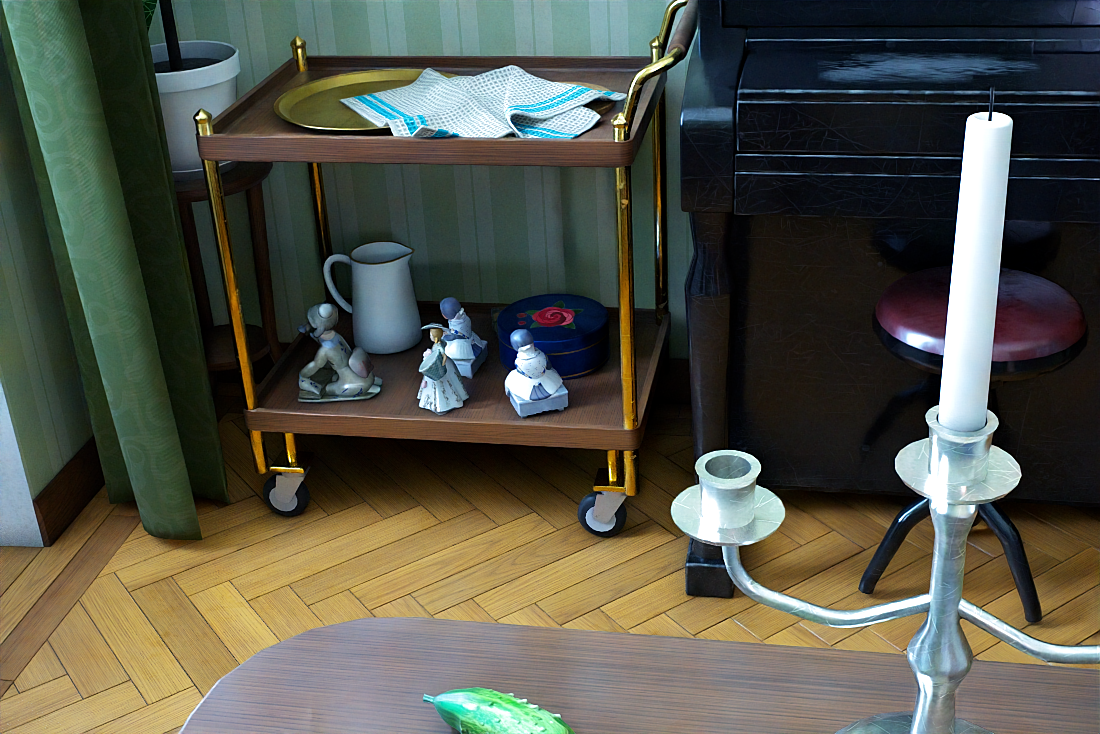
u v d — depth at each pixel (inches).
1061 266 81.20
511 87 85.99
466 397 91.78
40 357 91.97
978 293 24.38
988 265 24.16
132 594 88.16
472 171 101.16
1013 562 80.27
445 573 88.56
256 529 93.97
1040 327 73.38
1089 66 70.76
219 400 110.27
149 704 78.94
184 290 87.72
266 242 100.00
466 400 91.90
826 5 76.85
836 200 71.78
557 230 102.08
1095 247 80.33
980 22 75.81
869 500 93.59
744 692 33.31
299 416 89.73
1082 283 81.44
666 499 94.84
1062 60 71.91
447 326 101.84
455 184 101.87
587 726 32.53
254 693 34.11
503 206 101.98
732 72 73.27
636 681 33.84
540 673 34.26
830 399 87.78
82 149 79.82
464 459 100.67
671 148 97.69
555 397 89.46
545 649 35.06
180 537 91.33
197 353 89.75
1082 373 83.98
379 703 33.57
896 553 88.19
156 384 86.40
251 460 101.95
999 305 75.42
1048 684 33.05
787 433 89.43
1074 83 68.39
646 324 100.59
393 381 94.72
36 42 77.14
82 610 86.94
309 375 91.90
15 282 88.79
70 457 96.16
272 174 104.14
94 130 79.32
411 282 98.04
